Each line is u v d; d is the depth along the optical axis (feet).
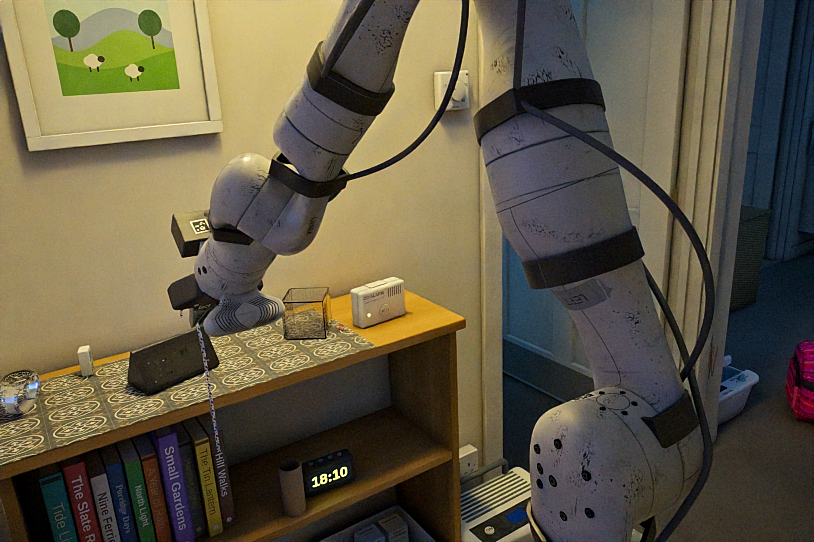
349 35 1.568
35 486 3.779
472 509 5.085
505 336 10.301
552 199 1.405
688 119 7.144
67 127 3.489
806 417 8.742
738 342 11.251
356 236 4.701
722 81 6.758
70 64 3.430
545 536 1.547
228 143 4.026
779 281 14.002
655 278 7.781
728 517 7.118
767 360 10.569
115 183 3.717
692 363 1.467
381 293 4.100
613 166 1.450
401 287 4.200
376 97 1.705
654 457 1.376
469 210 5.241
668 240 7.588
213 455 3.712
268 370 3.585
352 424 4.905
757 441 8.443
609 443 1.355
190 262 4.065
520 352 10.089
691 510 7.251
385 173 4.715
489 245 5.381
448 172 5.034
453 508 4.653
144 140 3.750
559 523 1.476
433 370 4.491
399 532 5.007
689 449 1.424
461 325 4.166
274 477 4.321
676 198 7.456
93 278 3.768
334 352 3.767
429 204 5.003
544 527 1.543
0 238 3.463
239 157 1.909
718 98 6.810
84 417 3.188
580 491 1.386
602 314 1.502
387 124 4.630
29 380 3.245
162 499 3.611
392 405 5.129
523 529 4.874
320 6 4.154
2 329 3.567
